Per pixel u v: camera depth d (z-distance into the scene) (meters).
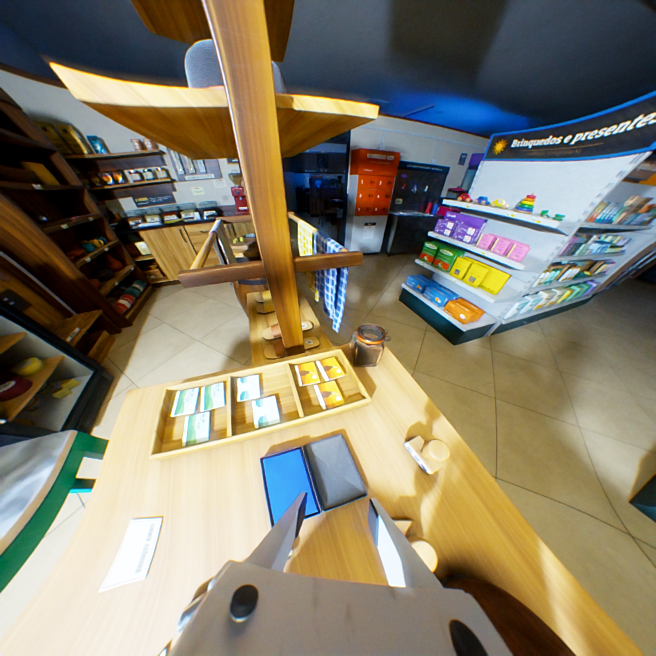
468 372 1.425
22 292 1.122
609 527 0.684
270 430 0.316
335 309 0.654
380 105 2.819
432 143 2.510
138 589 0.174
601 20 1.408
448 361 1.514
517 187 1.131
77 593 0.173
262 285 1.263
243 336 1.731
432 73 1.838
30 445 0.262
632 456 0.887
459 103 2.486
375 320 1.934
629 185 1.328
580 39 1.498
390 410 0.369
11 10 1.457
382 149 2.412
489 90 2.068
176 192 2.138
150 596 0.171
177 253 2.217
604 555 0.630
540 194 1.031
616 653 0.159
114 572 0.181
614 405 1.140
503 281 1.220
